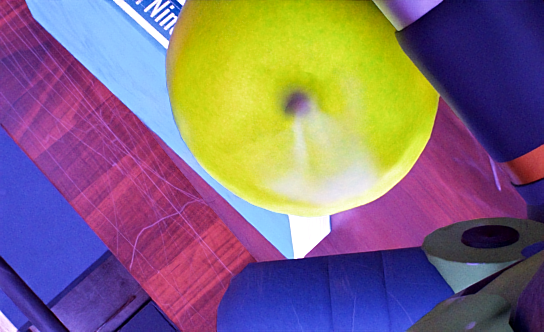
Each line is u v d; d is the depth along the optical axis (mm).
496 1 200
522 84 203
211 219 1099
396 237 439
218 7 255
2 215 2890
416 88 258
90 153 1072
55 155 1064
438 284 118
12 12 1026
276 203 267
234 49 250
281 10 248
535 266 56
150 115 510
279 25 247
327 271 121
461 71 207
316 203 265
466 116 215
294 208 268
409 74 256
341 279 119
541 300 52
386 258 121
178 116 268
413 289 118
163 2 425
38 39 1040
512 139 210
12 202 2900
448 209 374
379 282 119
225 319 121
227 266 1099
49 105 1055
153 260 1090
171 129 497
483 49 203
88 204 1076
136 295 4416
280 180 260
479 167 331
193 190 1096
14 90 1043
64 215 2918
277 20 248
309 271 120
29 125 1053
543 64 202
